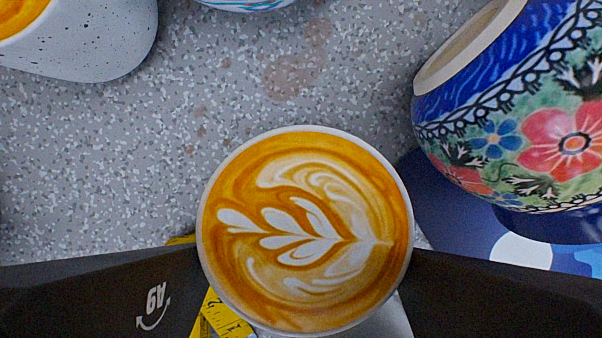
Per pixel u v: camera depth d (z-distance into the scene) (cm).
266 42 15.6
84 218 16.6
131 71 15.7
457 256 8.6
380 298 10.2
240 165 9.7
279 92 15.9
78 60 11.5
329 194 9.8
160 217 16.7
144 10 13.0
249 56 15.7
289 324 10.3
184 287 9.1
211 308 15.7
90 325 5.1
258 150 9.6
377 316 12.7
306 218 9.9
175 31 15.5
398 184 9.7
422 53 15.7
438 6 15.5
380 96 16.0
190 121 16.1
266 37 15.6
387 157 16.4
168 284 8.0
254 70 15.8
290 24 15.5
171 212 16.6
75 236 16.8
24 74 15.7
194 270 9.9
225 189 9.8
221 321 16.2
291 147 9.6
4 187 16.4
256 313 10.3
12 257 16.9
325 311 10.3
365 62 15.8
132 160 16.3
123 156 16.3
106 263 6.0
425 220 16.6
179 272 8.7
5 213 16.6
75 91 15.8
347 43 15.6
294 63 15.7
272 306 10.3
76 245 16.8
